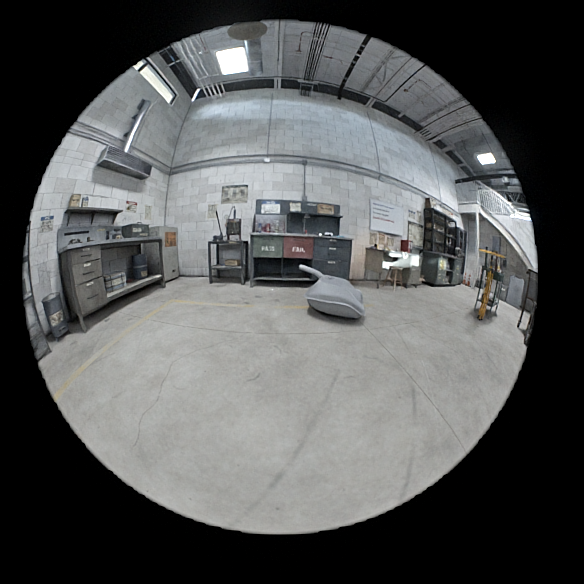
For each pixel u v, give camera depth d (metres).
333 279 1.803
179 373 0.734
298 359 0.993
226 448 0.353
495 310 0.887
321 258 2.545
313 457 0.329
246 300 2.052
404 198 2.917
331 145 2.647
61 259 0.486
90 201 0.846
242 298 2.116
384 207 2.975
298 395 0.690
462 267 3.000
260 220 3.003
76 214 0.644
